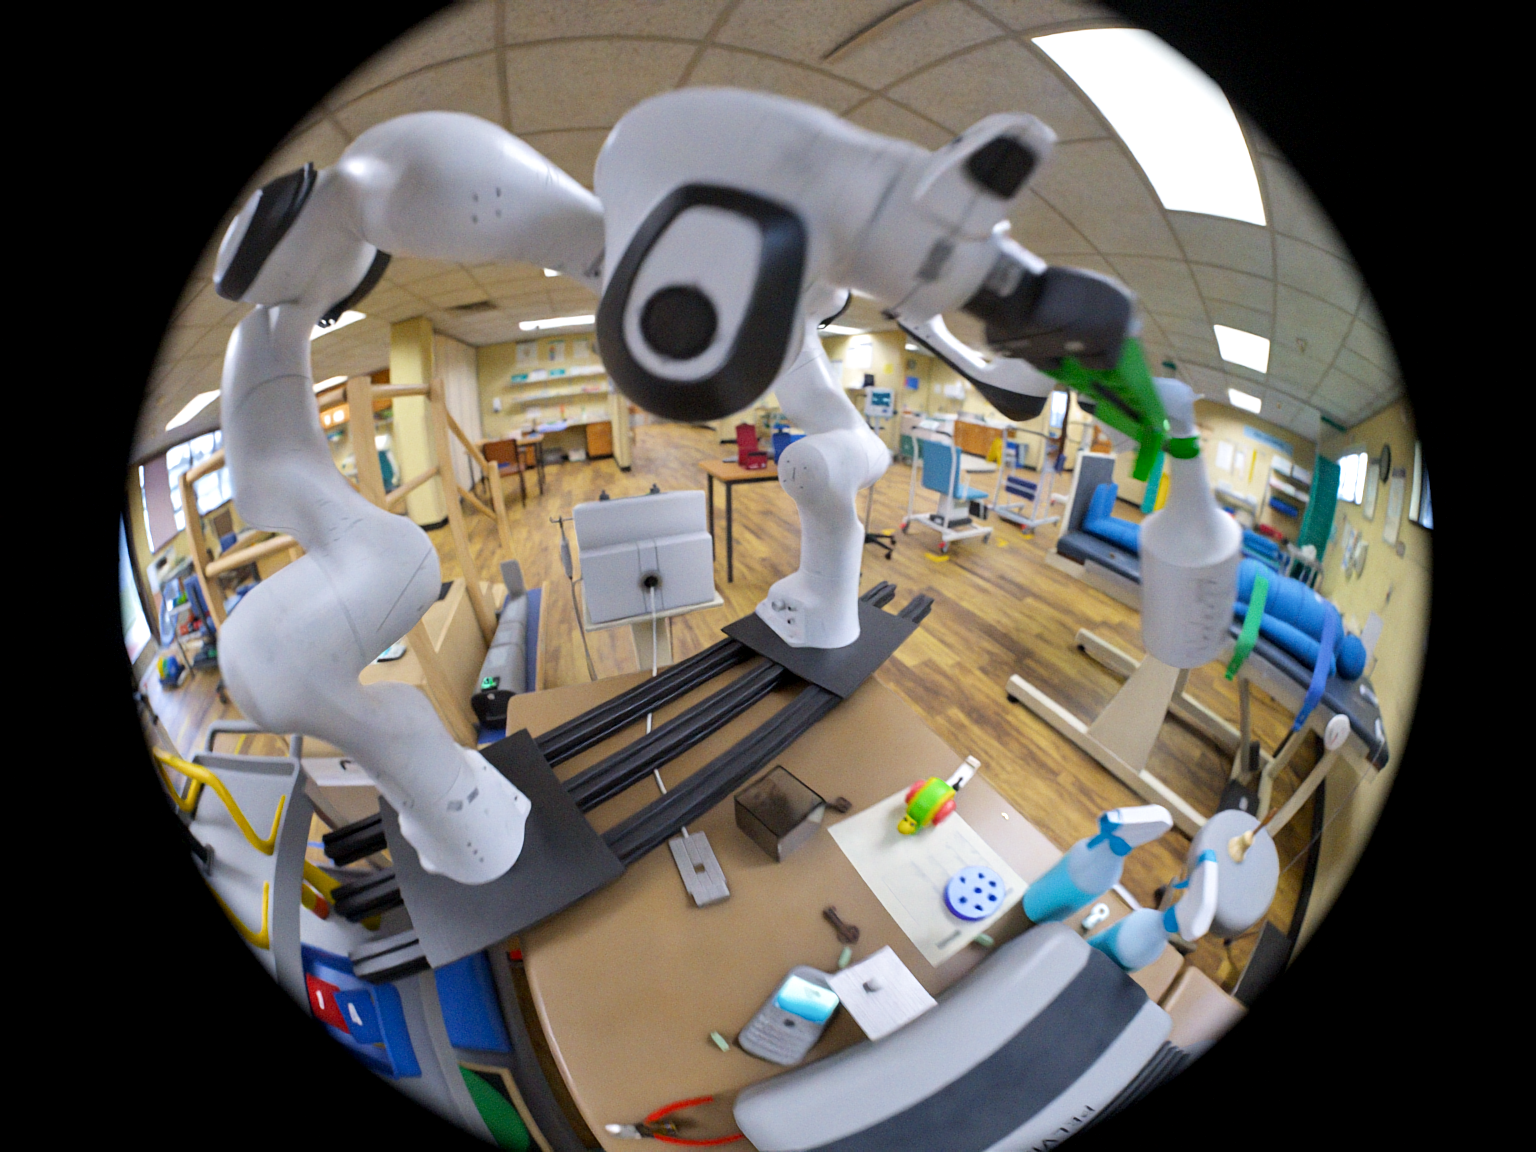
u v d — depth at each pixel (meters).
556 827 0.376
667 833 0.422
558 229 0.180
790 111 0.090
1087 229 1.202
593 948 0.271
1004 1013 0.135
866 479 0.658
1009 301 0.143
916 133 0.881
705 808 0.467
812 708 0.614
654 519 0.883
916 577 2.832
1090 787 1.128
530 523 3.712
